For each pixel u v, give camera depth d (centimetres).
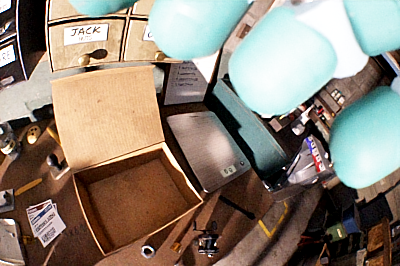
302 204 164.7
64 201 19.6
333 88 179.1
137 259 20.0
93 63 17.2
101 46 15.9
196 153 42.1
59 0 5.4
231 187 42.3
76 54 13.8
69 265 10.6
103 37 14.8
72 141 19.0
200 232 29.9
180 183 32.9
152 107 30.4
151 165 36.3
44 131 25.0
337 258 61.3
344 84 158.4
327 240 97.4
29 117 21.6
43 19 8.3
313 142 113.8
